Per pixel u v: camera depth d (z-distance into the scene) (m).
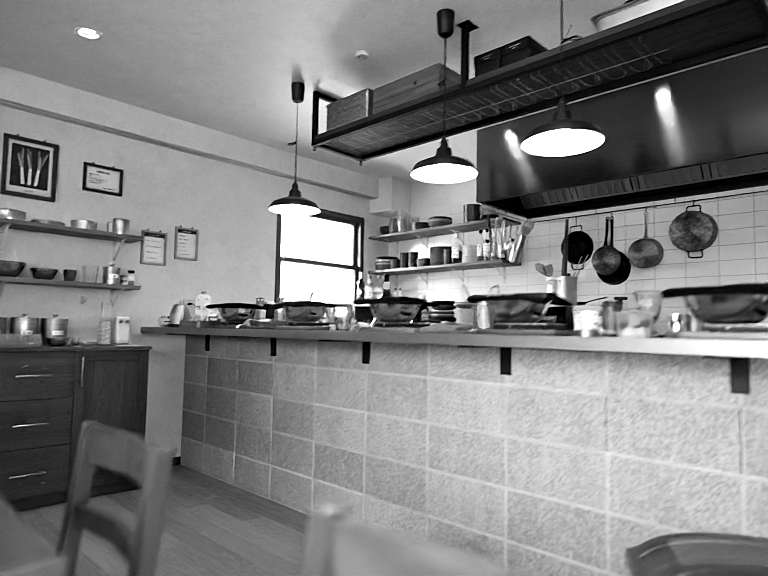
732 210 3.552
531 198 4.377
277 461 3.188
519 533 2.096
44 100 3.343
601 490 1.892
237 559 2.386
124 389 3.336
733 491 1.625
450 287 5.094
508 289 4.665
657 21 2.025
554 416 2.027
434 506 2.383
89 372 3.198
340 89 3.417
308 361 3.048
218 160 4.296
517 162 3.805
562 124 1.993
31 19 2.693
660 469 1.766
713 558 1.254
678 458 1.732
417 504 2.449
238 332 2.950
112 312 3.673
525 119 3.783
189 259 4.088
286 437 3.143
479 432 2.248
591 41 2.198
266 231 4.610
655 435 1.783
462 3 2.497
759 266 3.432
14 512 0.842
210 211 4.246
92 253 3.622
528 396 2.105
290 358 3.164
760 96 2.832
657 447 1.776
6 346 2.932
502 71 2.484
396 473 2.546
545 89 2.641
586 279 4.198
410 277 5.445
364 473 2.692
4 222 3.094
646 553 1.394
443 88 2.807
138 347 3.385
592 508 1.910
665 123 3.146
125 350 3.341
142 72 3.237
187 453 3.938
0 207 3.263
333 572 0.603
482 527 2.210
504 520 2.144
